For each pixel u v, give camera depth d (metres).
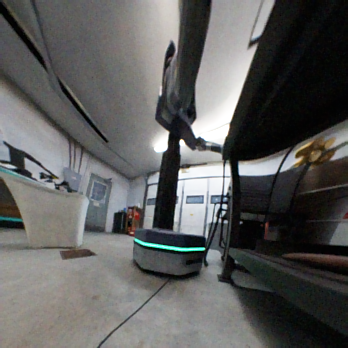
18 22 1.110
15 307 0.172
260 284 0.387
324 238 0.450
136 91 1.108
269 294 0.301
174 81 0.291
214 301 0.286
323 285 0.074
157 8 0.888
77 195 0.580
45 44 1.133
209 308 0.251
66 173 1.657
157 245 0.441
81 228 0.718
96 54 1.048
